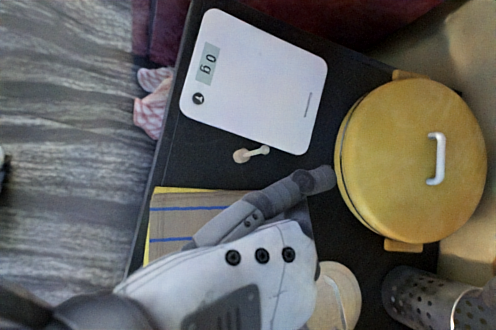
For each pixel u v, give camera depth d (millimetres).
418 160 509
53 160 1161
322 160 574
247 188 525
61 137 1172
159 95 861
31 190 1138
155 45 1111
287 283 170
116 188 1222
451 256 626
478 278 580
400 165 499
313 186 206
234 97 505
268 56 527
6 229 1114
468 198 545
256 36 521
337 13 754
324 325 544
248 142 529
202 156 502
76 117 1189
